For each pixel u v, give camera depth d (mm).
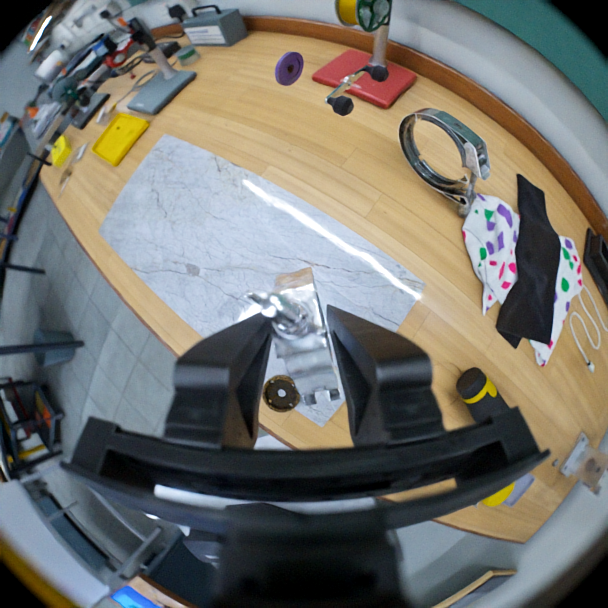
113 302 1230
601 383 221
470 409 237
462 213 264
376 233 290
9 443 714
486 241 268
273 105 313
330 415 287
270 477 53
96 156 361
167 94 322
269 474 53
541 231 238
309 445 290
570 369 242
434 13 140
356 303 289
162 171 328
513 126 244
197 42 330
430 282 281
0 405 669
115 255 334
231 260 307
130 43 183
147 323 323
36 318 1370
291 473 54
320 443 289
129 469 60
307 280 150
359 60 281
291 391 292
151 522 1177
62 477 1330
